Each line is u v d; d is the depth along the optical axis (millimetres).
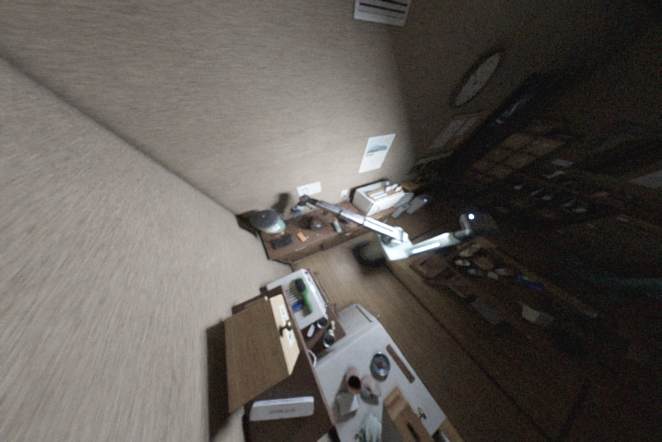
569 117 1659
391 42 526
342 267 1777
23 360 152
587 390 1105
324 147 814
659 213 1483
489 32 649
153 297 289
